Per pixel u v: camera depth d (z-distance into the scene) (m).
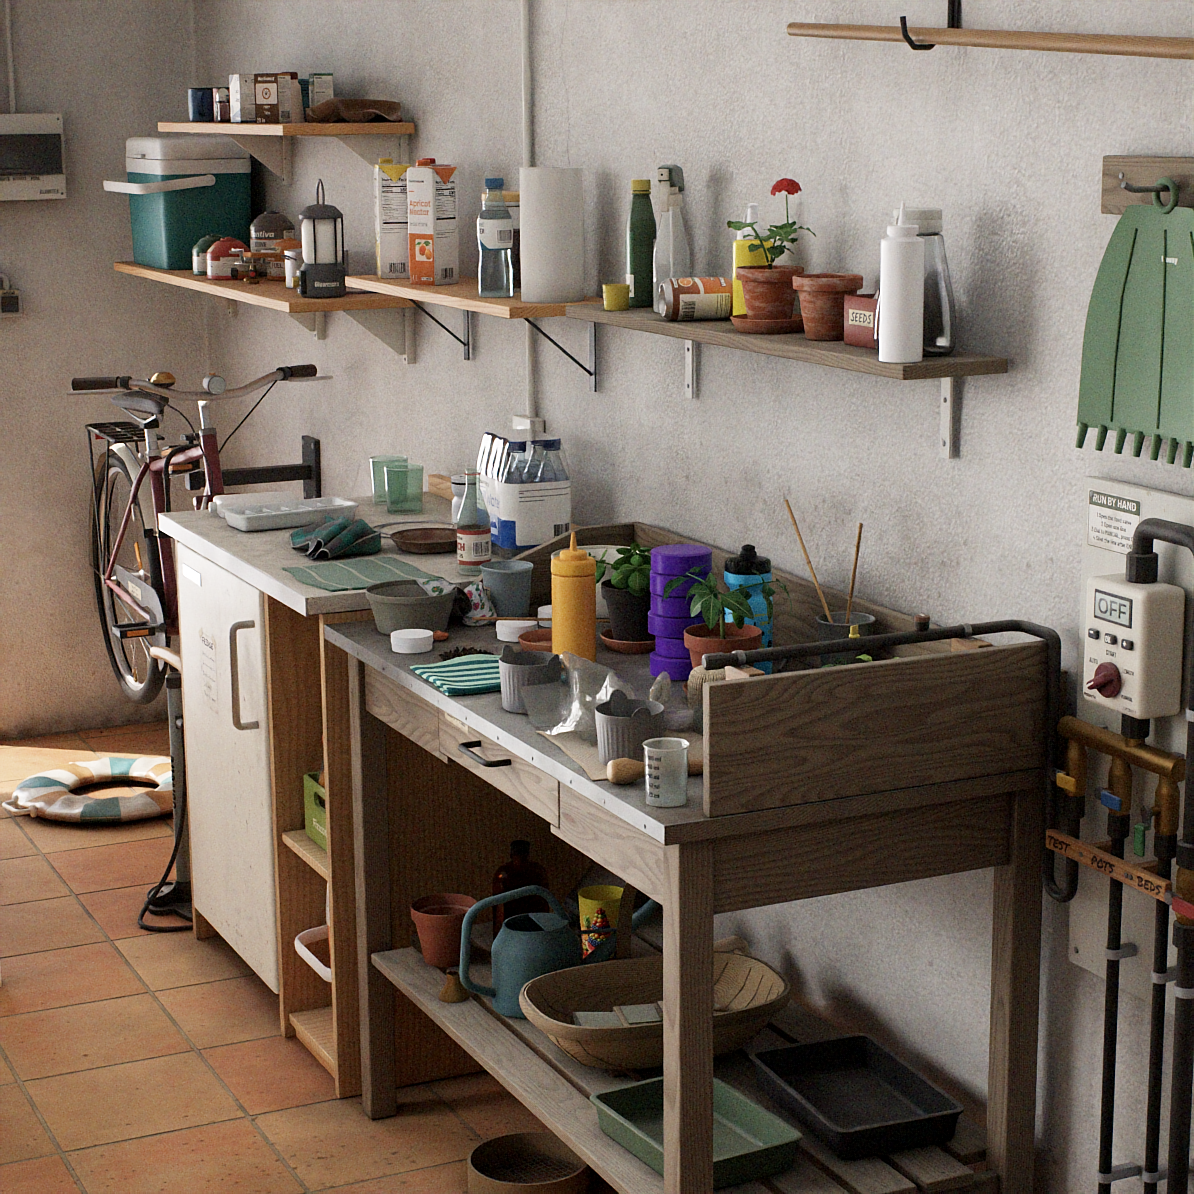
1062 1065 3.168
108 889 5.255
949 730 2.973
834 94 3.450
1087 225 2.944
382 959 3.952
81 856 5.484
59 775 5.979
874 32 3.222
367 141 4.977
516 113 4.485
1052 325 3.027
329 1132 4.008
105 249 6.366
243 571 4.248
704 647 3.337
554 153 4.346
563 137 4.306
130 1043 4.394
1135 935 2.958
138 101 6.329
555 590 3.573
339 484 5.634
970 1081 3.376
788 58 3.558
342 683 3.996
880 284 3.059
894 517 3.411
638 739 3.039
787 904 3.820
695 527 3.987
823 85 3.474
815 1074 3.460
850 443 3.502
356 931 4.094
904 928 3.498
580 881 4.083
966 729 2.984
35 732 6.531
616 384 4.208
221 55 6.160
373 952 3.993
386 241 4.681
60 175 6.201
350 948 4.095
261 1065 4.288
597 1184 3.807
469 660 3.620
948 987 3.405
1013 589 3.163
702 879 2.881
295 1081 4.217
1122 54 2.757
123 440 5.937
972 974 3.344
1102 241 2.920
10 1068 4.290
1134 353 2.817
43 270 6.306
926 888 3.436
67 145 6.272
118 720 6.625
